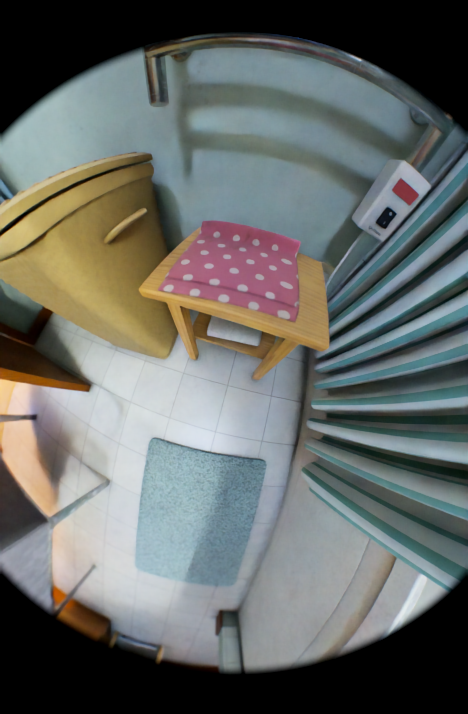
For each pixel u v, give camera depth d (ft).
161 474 1.299
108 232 0.451
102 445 1.308
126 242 0.599
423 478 0.214
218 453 1.522
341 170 0.379
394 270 0.550
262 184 0.620
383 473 0.387
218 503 1.246
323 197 0.581
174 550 0.875
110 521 0.895
